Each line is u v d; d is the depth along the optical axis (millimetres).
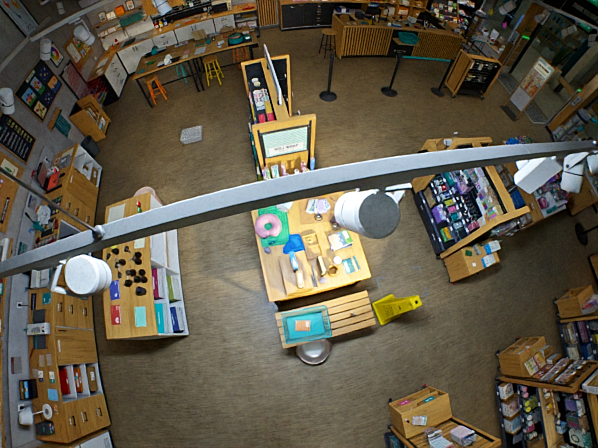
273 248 2559
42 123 2631
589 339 2149
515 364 2261
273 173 2901
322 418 2548
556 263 3183
